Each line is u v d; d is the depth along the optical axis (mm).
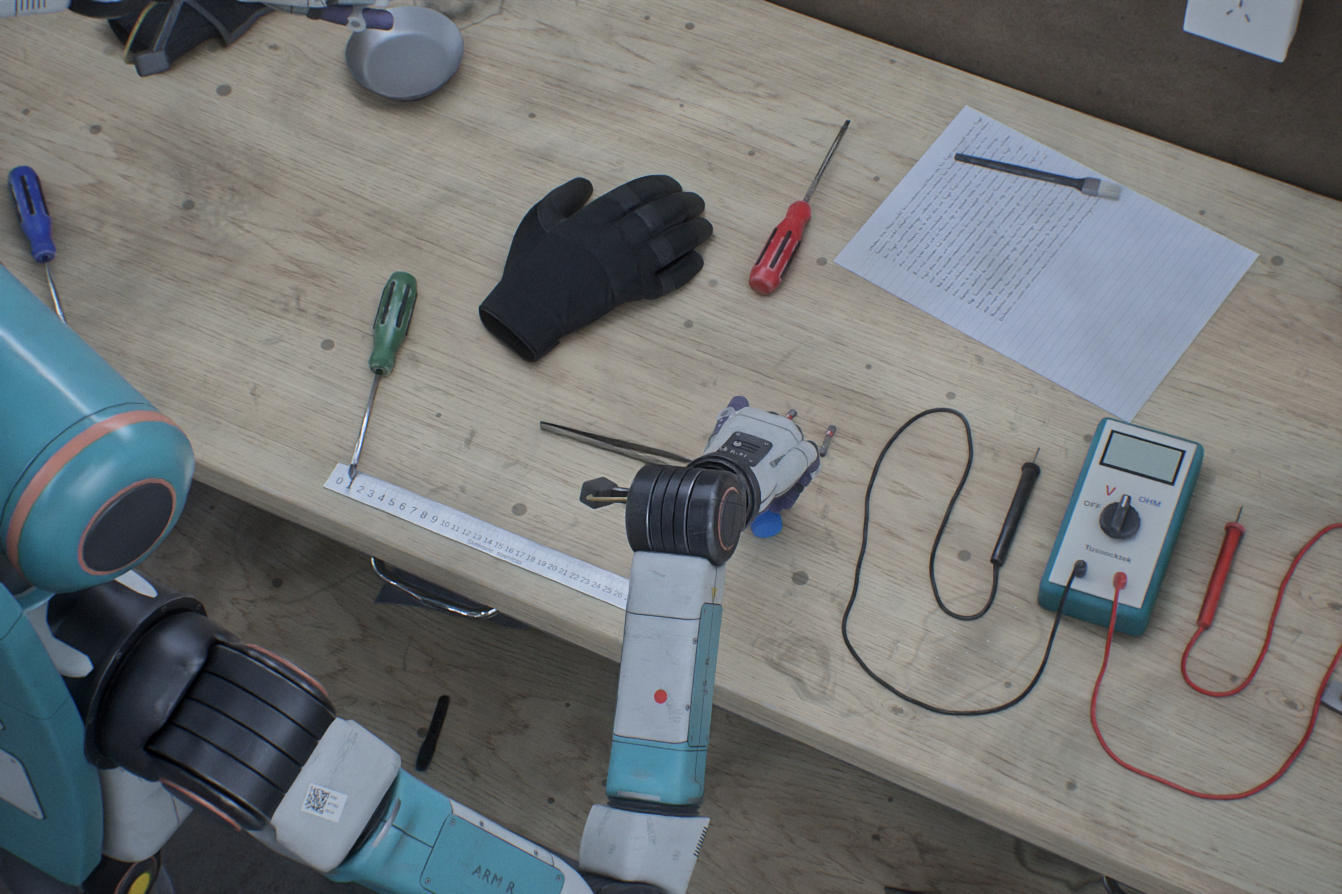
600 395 2454
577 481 2408
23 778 1970
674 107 2624
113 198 2593
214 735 1881
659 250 2482
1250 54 2450
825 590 2340
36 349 1818
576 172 2587
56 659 1905
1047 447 2406
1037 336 2467
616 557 2365
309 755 1910
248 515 3132
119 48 2689
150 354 2497
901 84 2627
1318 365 2439
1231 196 2540
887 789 2920
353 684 3012
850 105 2616
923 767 2249
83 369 1817
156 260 2553
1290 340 2454
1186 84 2516
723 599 2339
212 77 2665
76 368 1815
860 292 2501
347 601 3068
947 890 2858
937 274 2507
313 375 2478
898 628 2318
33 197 2560
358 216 2570
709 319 2493
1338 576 2327
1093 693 2274
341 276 2535
